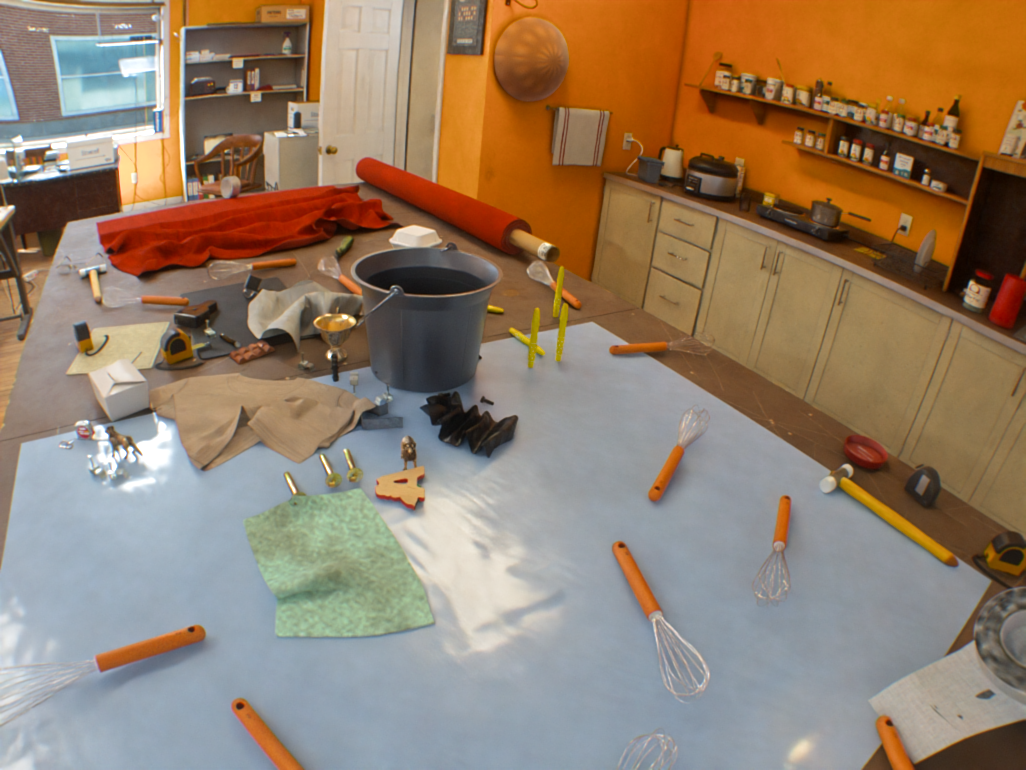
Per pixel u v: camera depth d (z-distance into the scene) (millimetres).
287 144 3912
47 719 517
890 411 2526
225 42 5259
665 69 3720
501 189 3484
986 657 578
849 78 2802
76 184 4071
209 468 966
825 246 2753
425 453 1077
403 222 2424
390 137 4194
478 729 615
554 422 1205
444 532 905
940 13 2288
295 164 4014
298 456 1026
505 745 599
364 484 985
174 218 2342
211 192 4707
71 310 1473
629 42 3467
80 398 1098
